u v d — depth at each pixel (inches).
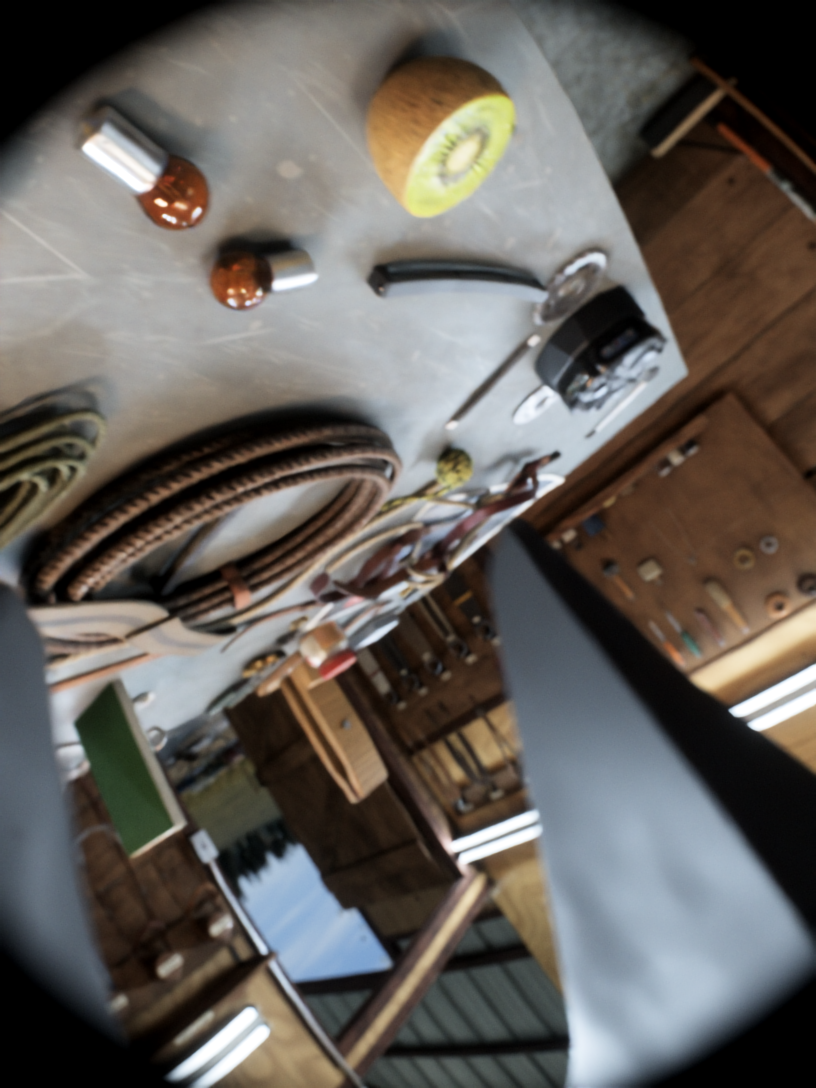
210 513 11.19
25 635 2.06
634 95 58.55
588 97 55.29
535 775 2.66
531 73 7.52
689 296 72.14
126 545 10.27
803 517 67.70
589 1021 2.43
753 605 72.75
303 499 16.75
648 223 73.15
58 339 6.94
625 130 64.16
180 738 263.77
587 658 2.06
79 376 7.72
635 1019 2.02
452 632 99.07
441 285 10.52
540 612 2.36
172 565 14.54
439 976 122.32
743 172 64.97
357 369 12.34
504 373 17.10
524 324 15.42
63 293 6.40
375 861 112.98
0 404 7.16
